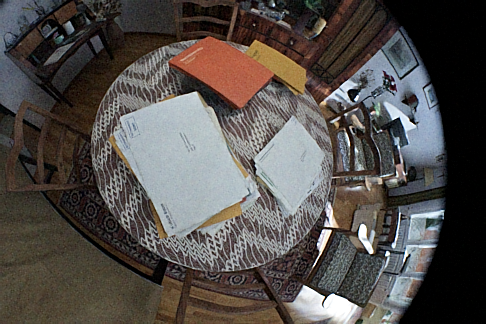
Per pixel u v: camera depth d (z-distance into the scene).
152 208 0.356
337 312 0.845
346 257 0.750
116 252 1.137
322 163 0.512
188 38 1.321
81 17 0.693
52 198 1.199
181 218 0.325
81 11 0.572
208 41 0.451
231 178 0.364
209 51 0.443
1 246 0.109
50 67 0.632
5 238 0.140
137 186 0.475
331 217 1.235
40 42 0.529
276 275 1.109
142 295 0.356
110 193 0.462
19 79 0.631
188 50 0.449
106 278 0.341
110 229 1.173
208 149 0.370
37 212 0.372
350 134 0.481
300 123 0.546
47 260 0.228
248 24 0.776
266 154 0.484
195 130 0.375
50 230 0.356
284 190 0.460
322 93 1.122
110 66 1.570
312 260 1.128
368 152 0.907
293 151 0.491
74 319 0.128
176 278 1.105
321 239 1.178
